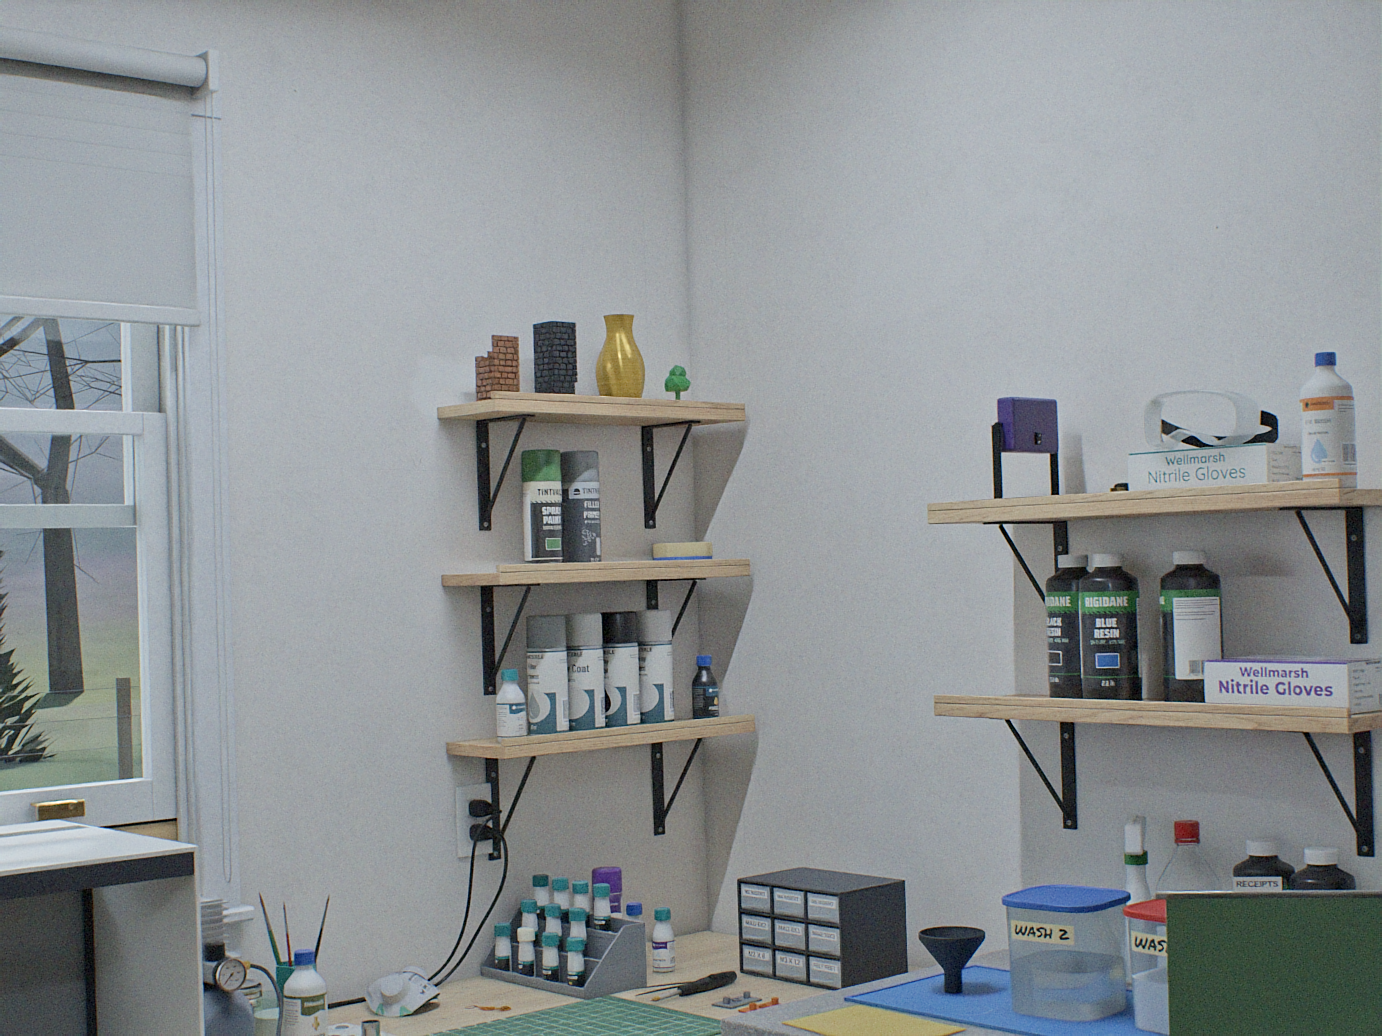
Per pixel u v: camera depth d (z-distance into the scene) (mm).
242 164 2909
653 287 3456
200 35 2868
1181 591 2606
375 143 3071
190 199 2809
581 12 3367
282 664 2924
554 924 3068
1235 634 2683
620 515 3385
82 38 2742
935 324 3081
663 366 3465
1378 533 2523
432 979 3042
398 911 3046
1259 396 2652
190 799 2819
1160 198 2767
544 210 3296
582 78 3363
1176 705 2522
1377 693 2428
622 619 3244
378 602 3043
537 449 3151
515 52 3267
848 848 3229
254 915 2837
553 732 3136
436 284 3140
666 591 3449
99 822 2748
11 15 2671
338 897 2973
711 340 3467
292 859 2922
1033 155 2935
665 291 3474
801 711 3308
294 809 2928
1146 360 2788
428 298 3129
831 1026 2488
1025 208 2947
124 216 2738
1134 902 2690
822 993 2918
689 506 3493
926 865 3103
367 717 3021
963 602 3043
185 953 2351
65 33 2724
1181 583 2607
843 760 3237
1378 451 2522
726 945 3316
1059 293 2901
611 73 3409
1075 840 2886
